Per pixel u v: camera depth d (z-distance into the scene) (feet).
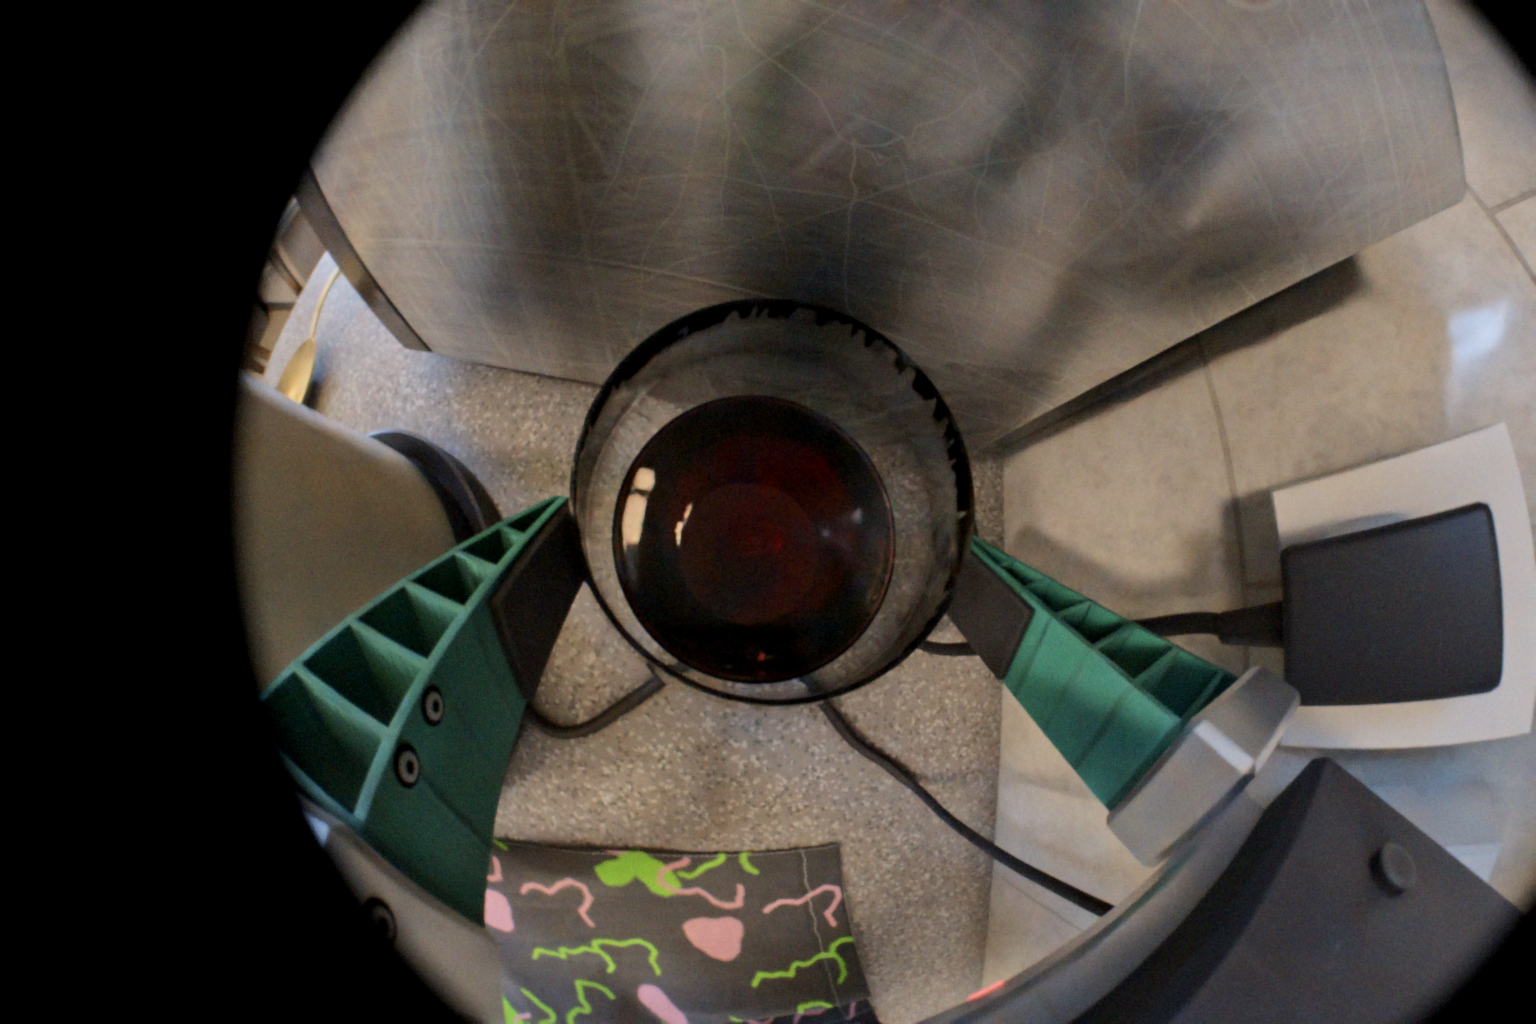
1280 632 0.206
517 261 0.202
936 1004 0.432
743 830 0.440
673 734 0.438
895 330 0.389
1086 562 0.634
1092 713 0.175
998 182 0.220
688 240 0.248
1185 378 0.512
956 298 0.341
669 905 0.313
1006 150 0.195
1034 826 0.576
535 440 0.412
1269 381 0.395
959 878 0.585
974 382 0.485
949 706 0.685
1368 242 0.174
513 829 0.222
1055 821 0.541
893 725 0.622
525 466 0.397
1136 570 0.545
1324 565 0.176
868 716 0.605
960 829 0.485
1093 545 0.627
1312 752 0.260
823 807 0.518
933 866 0.570
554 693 0.353
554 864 0.236
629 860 0.314
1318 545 0.183
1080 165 0.199
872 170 0.211
